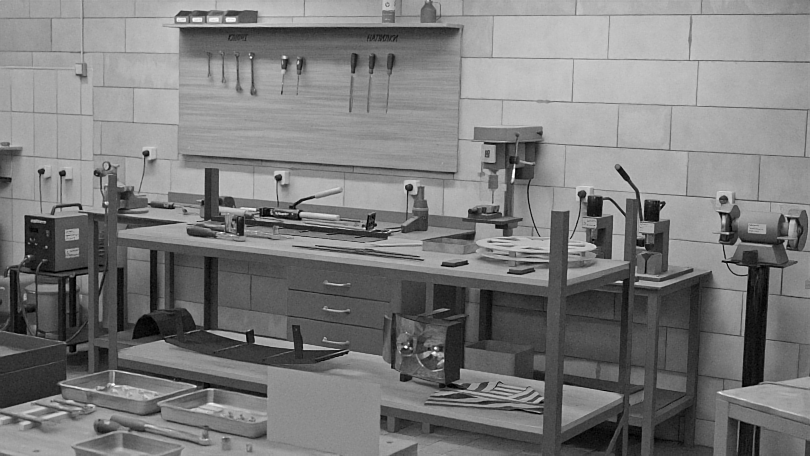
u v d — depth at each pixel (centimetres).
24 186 807.9
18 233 814.2
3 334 354.4
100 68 765.6
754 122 564.1
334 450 282.1
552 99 613.7
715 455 313.7
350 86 663.9
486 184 636.2
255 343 484.6
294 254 417.6
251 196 714.1
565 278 370.2
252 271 718.0
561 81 610.5
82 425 299.3
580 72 605.1
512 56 622.9
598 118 602.2
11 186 814.1
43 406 309.1
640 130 591.8
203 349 462.7
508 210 605.9
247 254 427.5
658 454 573.6
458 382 429.9
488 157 585.7
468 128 638.9
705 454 575.2
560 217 366.3
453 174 645.7
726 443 310.8
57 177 792.4
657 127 587.4
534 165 601.5
